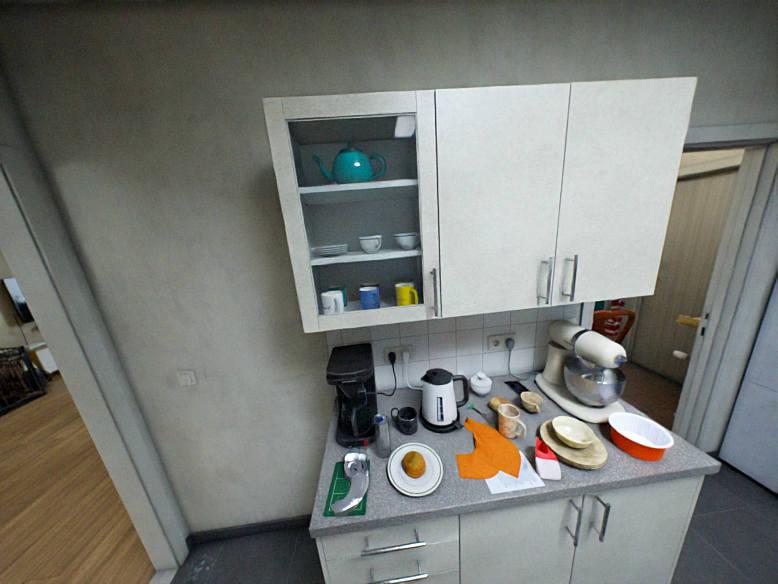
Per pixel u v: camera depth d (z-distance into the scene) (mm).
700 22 1001
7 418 2786
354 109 686
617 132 762
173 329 1126
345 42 916
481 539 805
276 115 673
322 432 1336
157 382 1183
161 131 935
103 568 1361
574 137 755
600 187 800
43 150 918
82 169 943
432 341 1247
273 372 1223
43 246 906
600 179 794
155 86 900
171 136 942
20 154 870
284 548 1381
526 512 791
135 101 905
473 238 806
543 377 1225
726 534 1279
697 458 800
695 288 2209
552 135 748
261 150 979
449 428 979
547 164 768
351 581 801
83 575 1339
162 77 895
